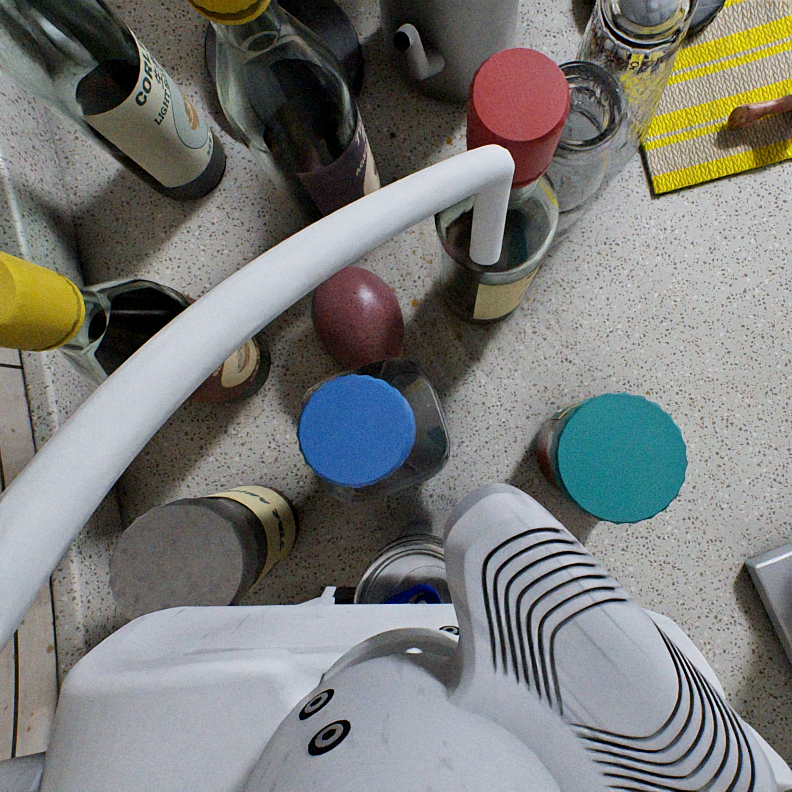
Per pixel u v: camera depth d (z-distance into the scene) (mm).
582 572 121
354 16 424
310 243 76
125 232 409
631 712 120
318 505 400
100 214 409
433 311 412
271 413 403
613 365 413
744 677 401
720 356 416
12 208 358
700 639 402
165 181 376
